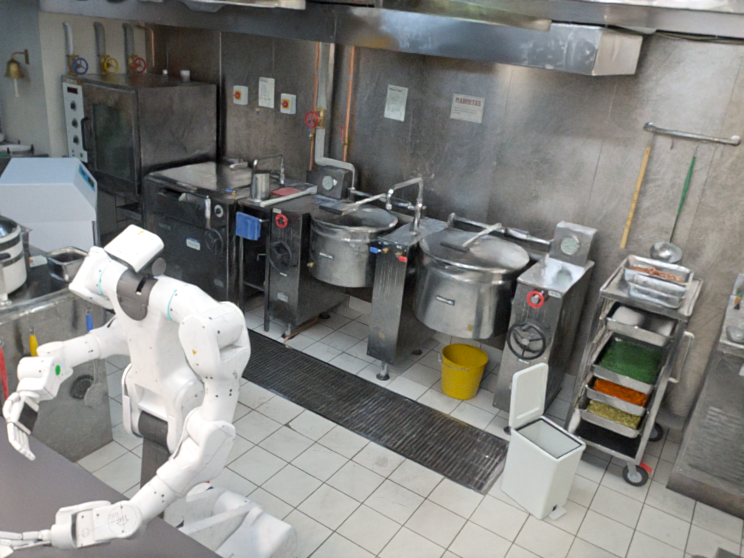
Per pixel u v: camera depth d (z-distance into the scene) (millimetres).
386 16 2856
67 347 1772
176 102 4534
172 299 1494
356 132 4280
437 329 3305
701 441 2898
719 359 2752
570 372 3896
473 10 995
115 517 1414
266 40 4485
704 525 2887
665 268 3165
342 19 2989
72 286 1656
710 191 3170
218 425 1493
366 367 3967
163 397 1672
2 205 3251
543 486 2773
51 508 1617
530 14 1149
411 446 3278
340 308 4741
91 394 2825
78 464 2905
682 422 3584
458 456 3226
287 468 3016
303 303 4081
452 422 3513
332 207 3740
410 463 3132
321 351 4107
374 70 4063
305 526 2681
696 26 915
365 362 4025
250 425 3304
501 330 3304
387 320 3640
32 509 1607
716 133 3081
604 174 3443
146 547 1531
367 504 2838
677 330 2748
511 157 3715
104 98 4375
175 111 4550
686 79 3088
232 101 4837
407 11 832
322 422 3386
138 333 1600
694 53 3035
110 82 4395
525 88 3552
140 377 1685
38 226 3358
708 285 3302
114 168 4876
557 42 2473
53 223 3381
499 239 3483
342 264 3608
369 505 2833
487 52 2643
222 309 1513
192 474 1491
